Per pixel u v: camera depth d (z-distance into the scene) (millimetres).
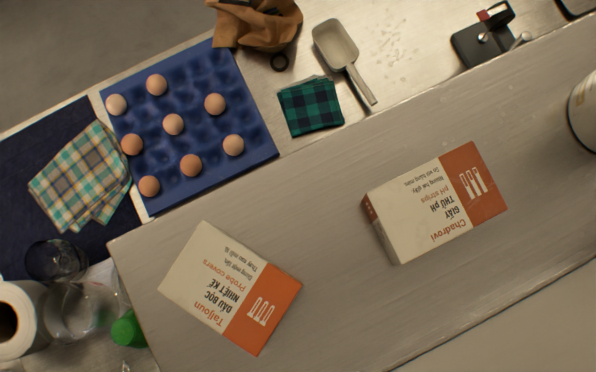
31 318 970
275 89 1159
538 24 1188
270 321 435
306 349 500
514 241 517
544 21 1189
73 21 2162
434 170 477
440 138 534
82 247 1097
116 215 1108
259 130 1124
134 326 977
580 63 548
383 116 537
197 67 1158
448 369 377
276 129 1144
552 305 399
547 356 298
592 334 293
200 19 2161
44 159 1128
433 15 1189
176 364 497
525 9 1194
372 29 1183
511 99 541
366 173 527
